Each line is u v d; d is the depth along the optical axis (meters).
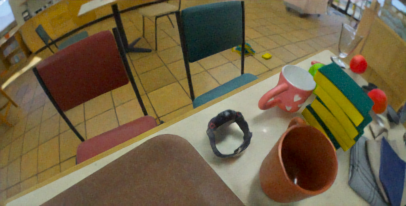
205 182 0.211
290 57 1.722
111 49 0.489
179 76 1.528
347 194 0.177
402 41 0.815
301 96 0.248
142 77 1.552
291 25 2.446
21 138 1.136
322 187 0.131
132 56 1.821
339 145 0.216
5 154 0.993
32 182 0.862
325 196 0.187
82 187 0.199
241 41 0.731
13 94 1.682
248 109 0.306
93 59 0.478
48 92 0.452
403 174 0.129
